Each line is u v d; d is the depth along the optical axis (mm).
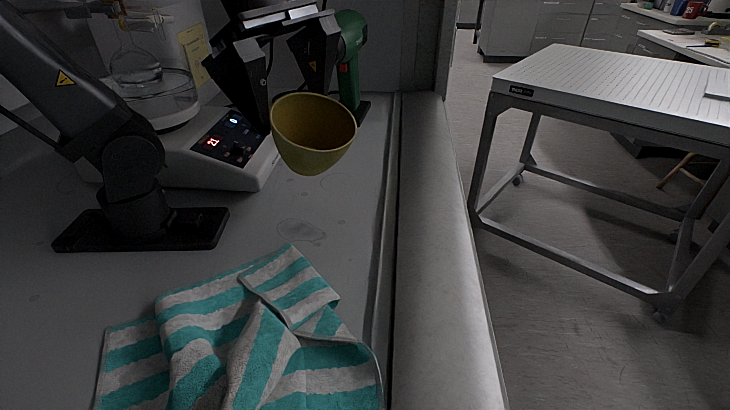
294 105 450
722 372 1285
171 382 280
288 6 366
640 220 1980
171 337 307
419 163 559
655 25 2653
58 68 315
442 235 418
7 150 636
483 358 303
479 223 1794
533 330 1420
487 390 281
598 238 1859
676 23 2413
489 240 1843
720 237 1189
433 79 844
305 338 331
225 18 825
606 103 1223
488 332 327
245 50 336
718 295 1564
